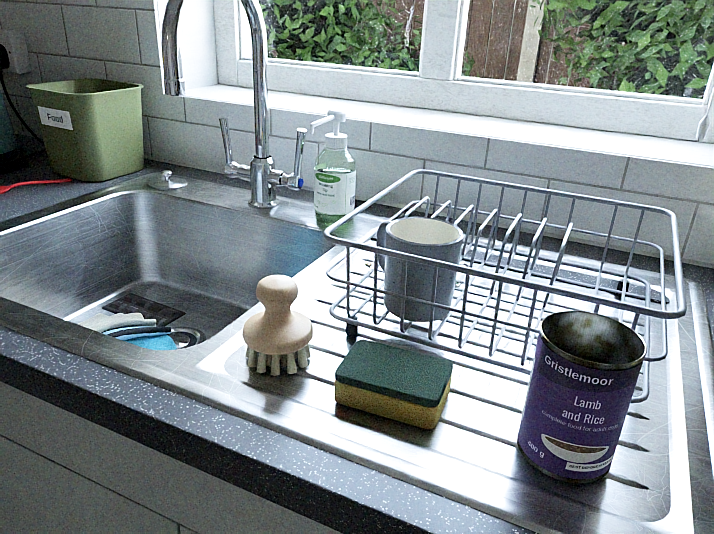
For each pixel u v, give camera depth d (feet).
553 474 1.430
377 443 1.502
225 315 3.159
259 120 2.937
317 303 2.214
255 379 1.763
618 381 1.289
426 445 1.532
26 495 2.431
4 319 1.970
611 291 2.258
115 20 3.626
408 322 2.093
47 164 3.722
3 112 3.483
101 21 3.678
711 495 1.386
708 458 1.500
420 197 3.161
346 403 1.645
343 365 1.659
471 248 2.727
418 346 1.968
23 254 2.780
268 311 1.759
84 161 3.349
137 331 2.717
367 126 3.141
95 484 2.128
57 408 2.039
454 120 3.239
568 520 1.301
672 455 1.529
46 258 2.897
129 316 3.037
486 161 2.925
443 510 1.322
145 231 3.379
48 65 4.033
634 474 1.467
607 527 1.288
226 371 1.794
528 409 1.459
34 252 2.831
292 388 1.730
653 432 1.615
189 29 3.758
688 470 1.458
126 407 1.607
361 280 2.219
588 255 2.716
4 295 2.725
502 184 2.458
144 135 3.884
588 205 2.786
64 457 2.154
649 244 2.283
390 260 1.902
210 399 1.630
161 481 1.918
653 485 1.435
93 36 3.754
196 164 3.778
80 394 1.687
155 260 3.441
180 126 3.717
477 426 1.609
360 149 3.212
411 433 1.572
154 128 3.821
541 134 2.984
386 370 1.645
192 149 3.746
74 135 3.282
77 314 3.102
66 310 3.053
